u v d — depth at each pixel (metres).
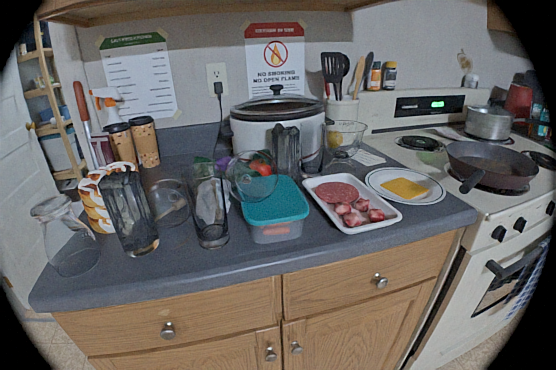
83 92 0.755
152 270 0.415
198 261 0.431
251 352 0.572
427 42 0.969
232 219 0.537
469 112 0.947
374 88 0.941
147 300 0.399
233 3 0.758
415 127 1.043
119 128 0.688
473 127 0.931
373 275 0.532
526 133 0.991
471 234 0.537
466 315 0.705
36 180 1.610
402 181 0.629
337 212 0.521
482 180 0.580
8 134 1.344
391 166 0.735
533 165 0.580
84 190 0.473
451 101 1.032
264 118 0.663
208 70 0.835
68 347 1.100
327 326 0.581
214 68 0.836
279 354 0.590
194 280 0.401
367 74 0.864
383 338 0.693
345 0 0.770
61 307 0.365
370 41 0.918
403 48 0.958
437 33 0.960
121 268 0.419
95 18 0.683
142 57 0.772
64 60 0.701
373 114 0.974
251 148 0.709
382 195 0.558
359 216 0.516
